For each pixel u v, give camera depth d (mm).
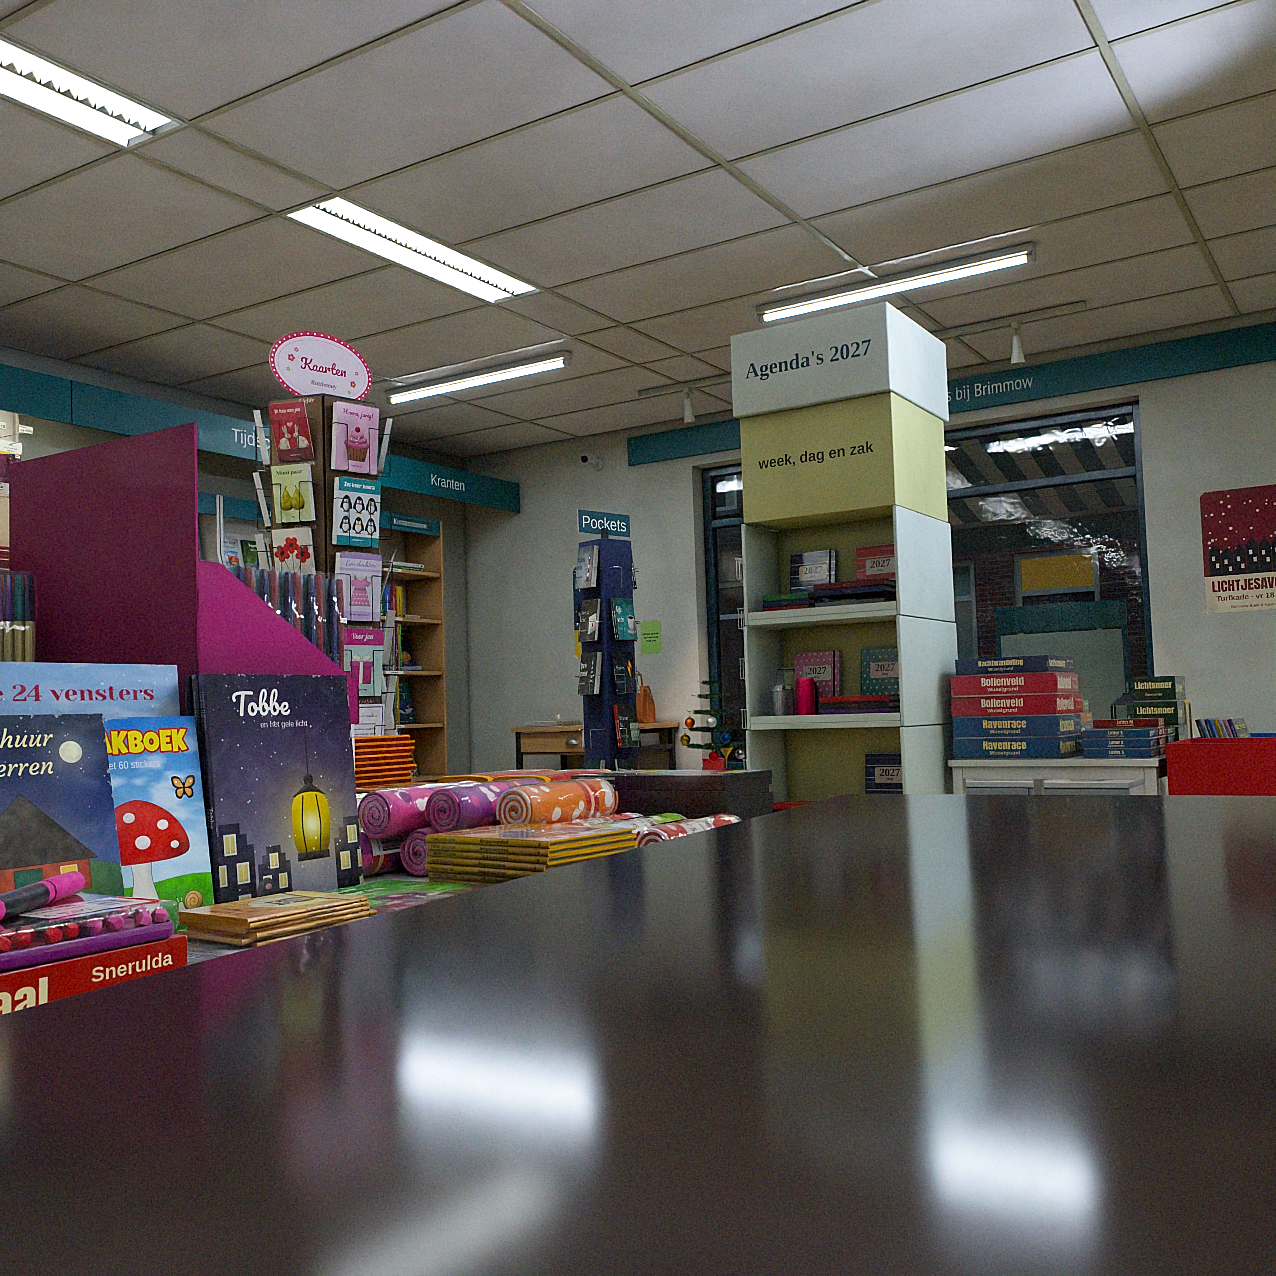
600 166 4114
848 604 3449
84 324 5568
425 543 7935
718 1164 161
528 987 269
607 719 5208
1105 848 490
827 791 3678
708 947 308
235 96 3603
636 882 430
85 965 808
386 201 4340
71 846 1048
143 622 1316
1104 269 5270
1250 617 5910
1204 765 3183
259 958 314
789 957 293
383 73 3495
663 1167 161
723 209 4495
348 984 279
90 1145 178
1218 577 5989
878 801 762
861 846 520
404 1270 134
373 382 6622
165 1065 218
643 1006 249
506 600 8357
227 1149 174
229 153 3954
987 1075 197
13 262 4825
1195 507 6056
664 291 5340
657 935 327
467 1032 233
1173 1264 131
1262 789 3113
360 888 1286
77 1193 160
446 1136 176
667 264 5022
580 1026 234
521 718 8250
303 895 1108
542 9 3205
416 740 7914
